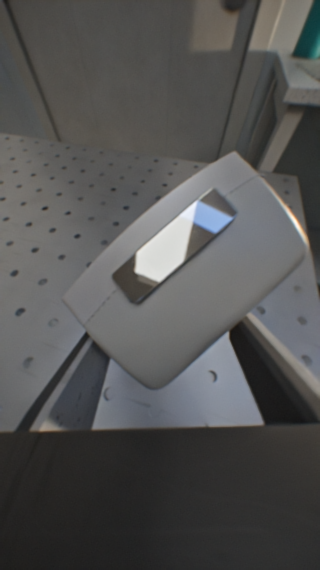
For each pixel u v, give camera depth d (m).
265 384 0.062
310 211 0.979
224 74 0.672
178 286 0.072
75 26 0.680
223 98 0.724
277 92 0.571
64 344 0.220
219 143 0.849
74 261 0.287
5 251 0.299
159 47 0.664
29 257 0.292
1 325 0.233
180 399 0.189
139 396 0.191
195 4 0.572
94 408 0.077
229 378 0.200
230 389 0.194
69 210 0.355
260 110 0.721
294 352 0.214
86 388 0.072
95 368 0.081
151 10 0.604
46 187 0.397
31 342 0.221
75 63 0.764
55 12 0.666
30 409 0.052
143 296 0.067
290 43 0.579
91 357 0.078
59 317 0.238
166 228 0.068
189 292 0.072
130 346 0.072
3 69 0.842
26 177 0.419
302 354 0.212
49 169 0.438
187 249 0.067
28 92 0.886
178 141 0.889
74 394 0.063
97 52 0.719
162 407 0.186
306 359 0.216
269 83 0.658
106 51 0.710
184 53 0.659
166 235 0.067
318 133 0.533
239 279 0.074
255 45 0.592
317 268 0.861
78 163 0.453
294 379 0.051
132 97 0.802
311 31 0.469
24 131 0.999
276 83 0.604
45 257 0.292
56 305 0.247
